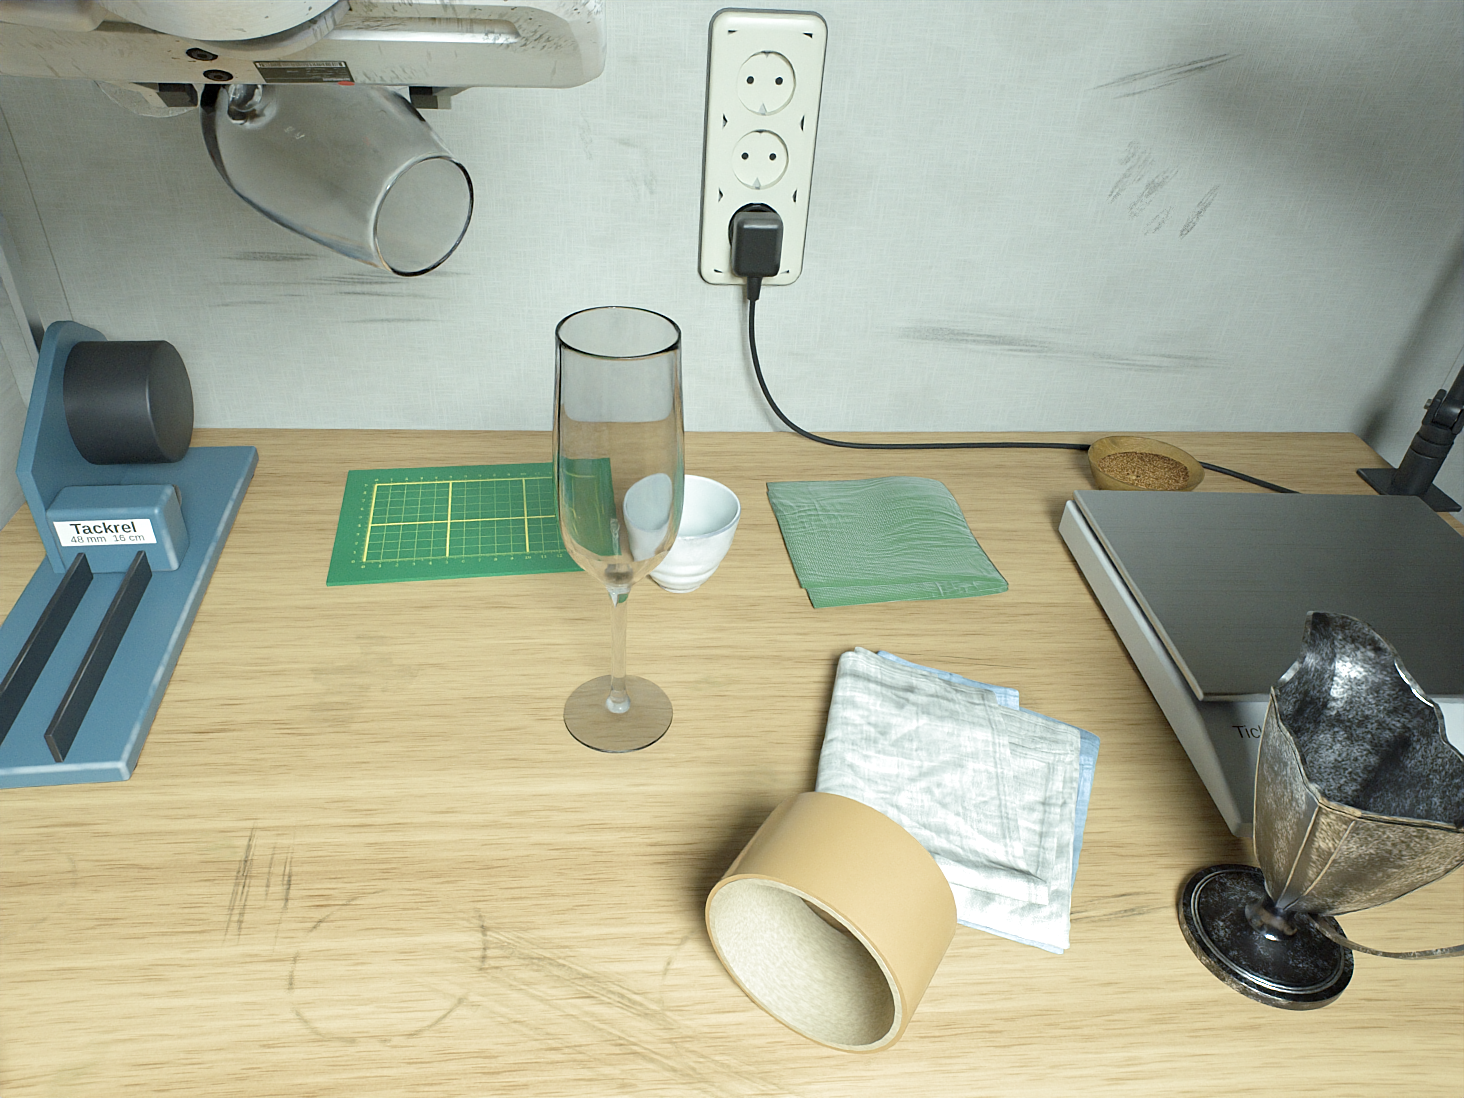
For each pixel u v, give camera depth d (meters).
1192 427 0.870
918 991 0.376
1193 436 0.845
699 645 0.605
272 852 0.474
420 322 0.762
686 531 0.660
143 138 0.675
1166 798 0.529
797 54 0.669
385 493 0.714
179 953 0.432
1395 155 0.751
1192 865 0.495
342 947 0.438
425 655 0.586
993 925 0.446
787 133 0.697
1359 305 0.817
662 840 0.490
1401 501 0.699
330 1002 0.418
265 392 0.784
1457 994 0.449
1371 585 0.618
